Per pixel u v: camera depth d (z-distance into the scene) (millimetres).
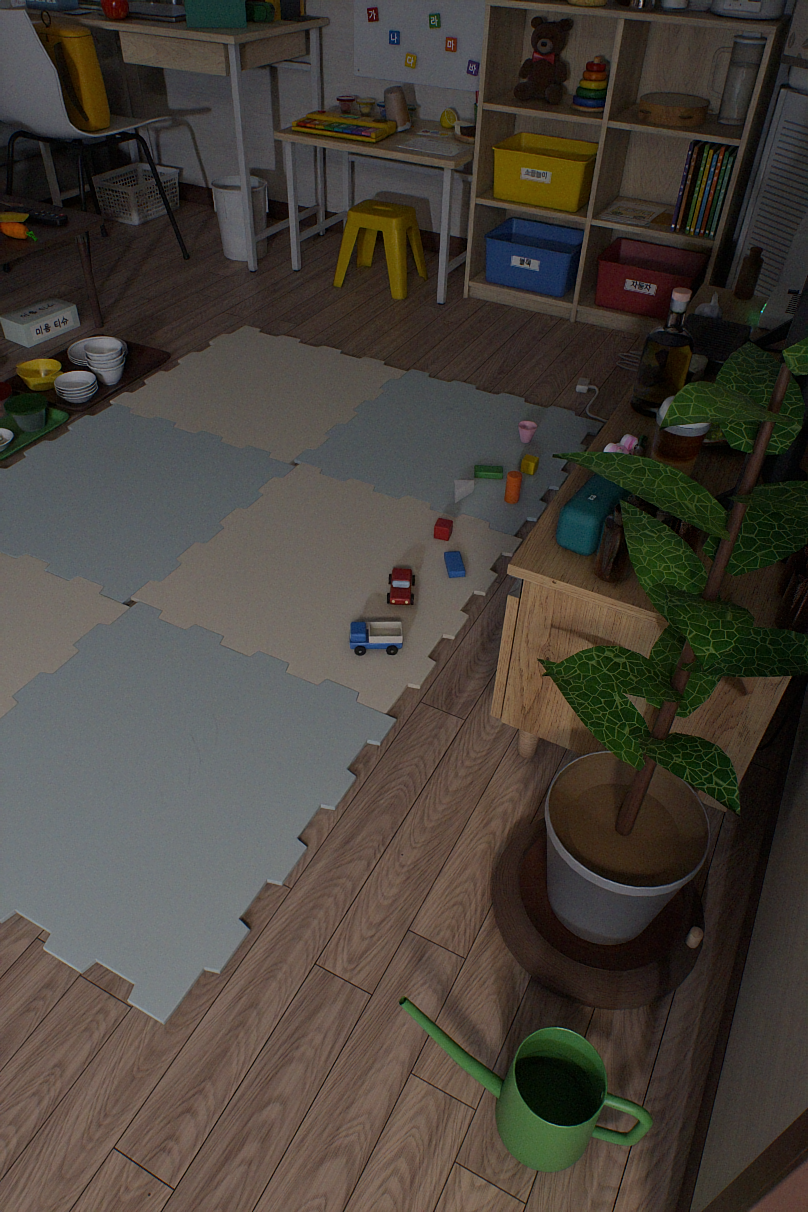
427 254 3242
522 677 1268
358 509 1937
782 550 807
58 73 2640
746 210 2681
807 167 2218
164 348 2561
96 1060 1047
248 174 2838
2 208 2497
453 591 1729
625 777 1133
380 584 1739
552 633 1187
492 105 2516
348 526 1887
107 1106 1009
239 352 2532
